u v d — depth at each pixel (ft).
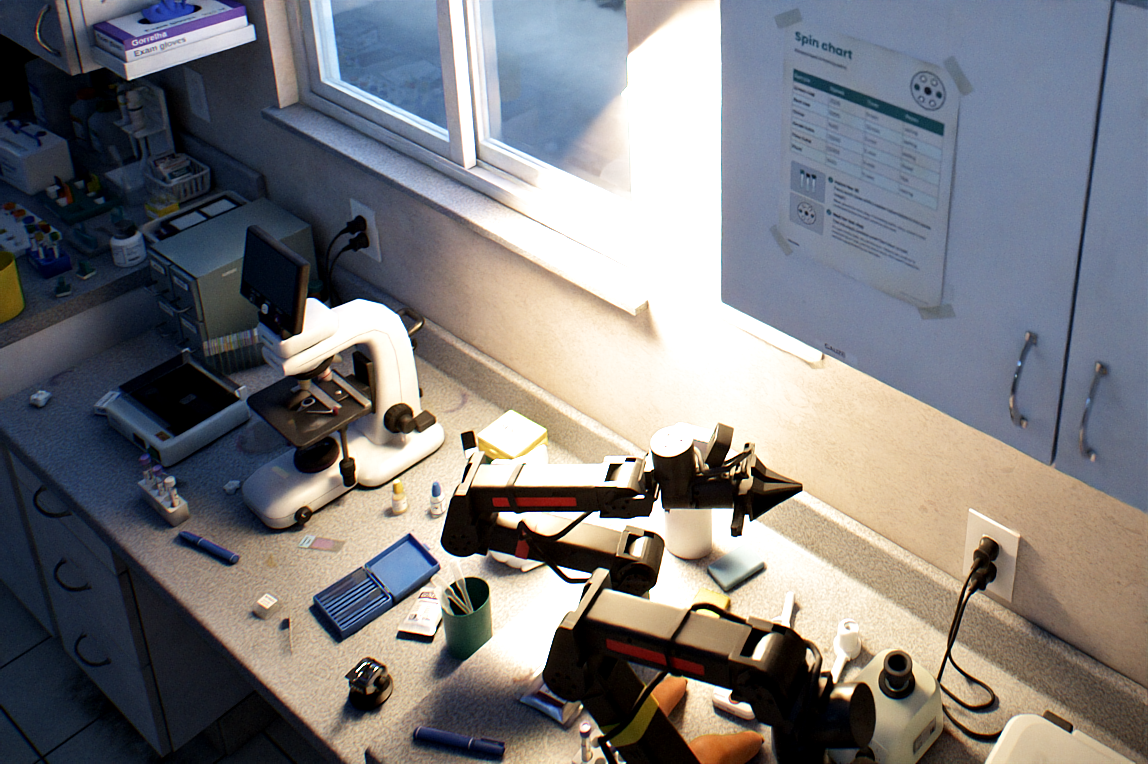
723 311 6.333
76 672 8.699
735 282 4.564
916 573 5.946
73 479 7.107
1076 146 3.505
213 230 8.383
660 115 6.182
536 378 7.607
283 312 6.480
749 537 6.469
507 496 5.548
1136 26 3.282
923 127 3.811
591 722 5.431
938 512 5.835
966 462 5.629
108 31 7.707
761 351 6.257
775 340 6.150
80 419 7.567
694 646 4.248
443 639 6.232
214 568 6.570
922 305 4.032
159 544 6.700
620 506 5.521
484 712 5.449
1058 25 3.423
